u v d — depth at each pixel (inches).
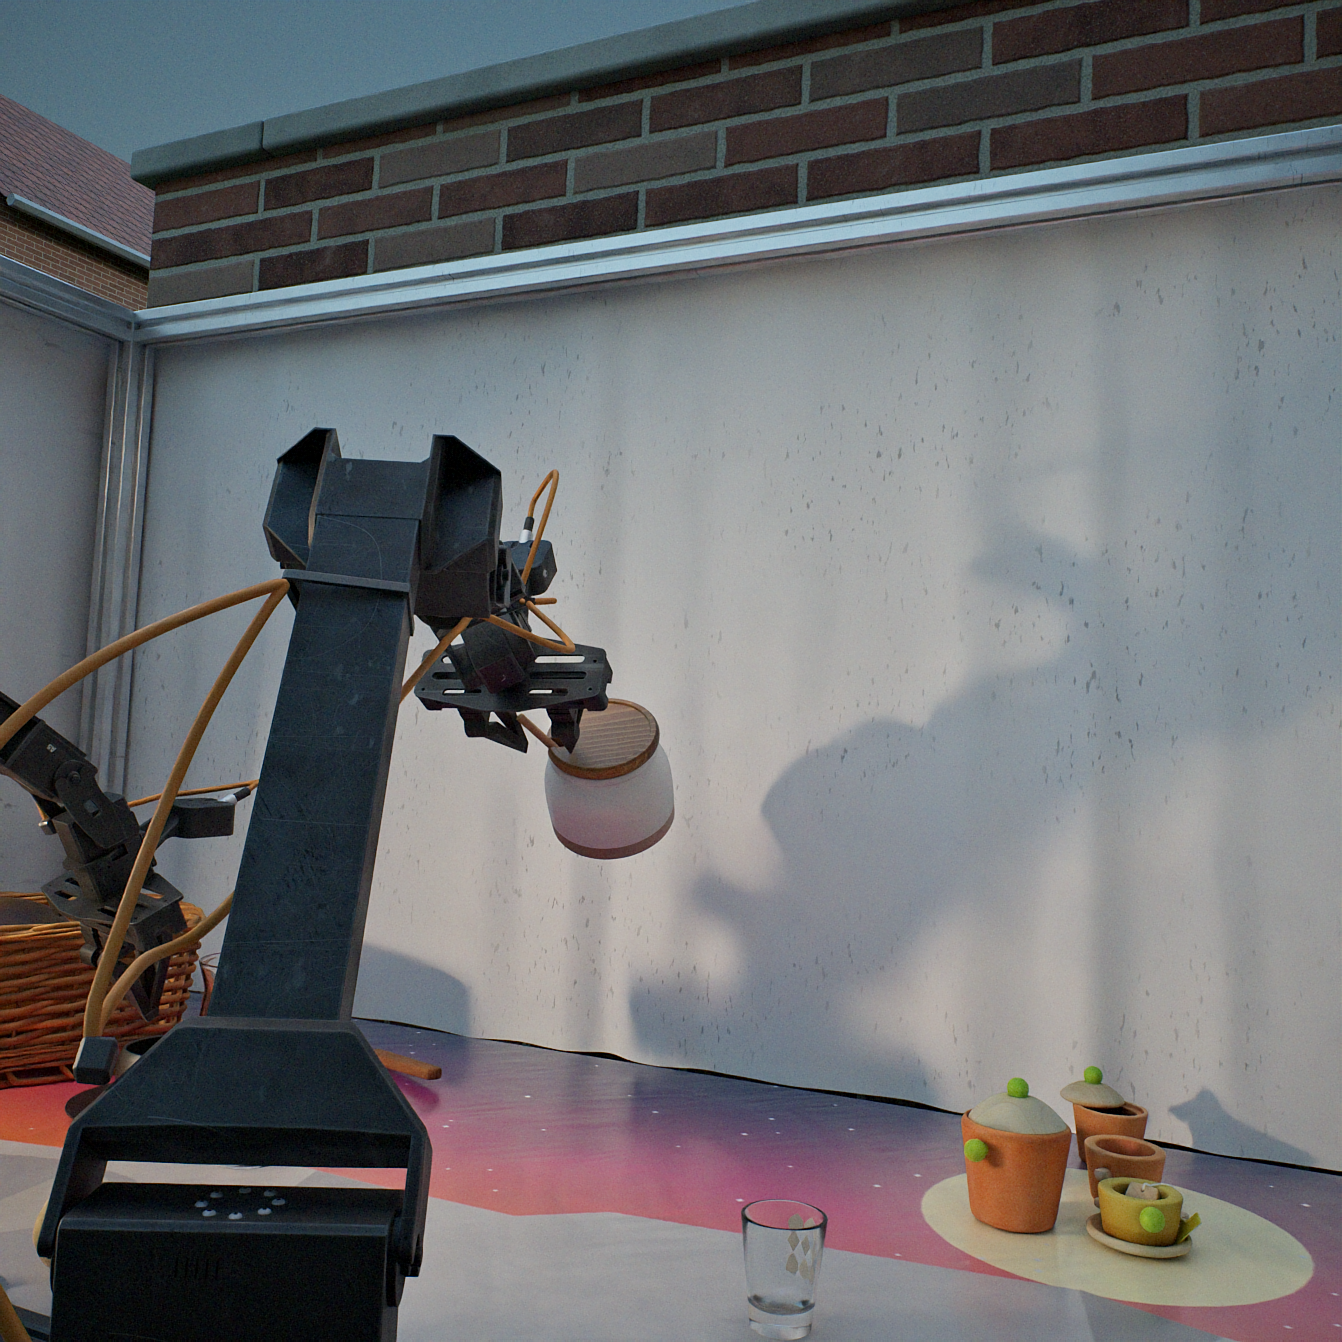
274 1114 14.30
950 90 57.40
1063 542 45.35
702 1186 35.97
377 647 18.40
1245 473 43.03
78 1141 14.06
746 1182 36.48
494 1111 42.57
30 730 35.00
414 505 20.01
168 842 62.86
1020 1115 33.59
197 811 38.96
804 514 49.42
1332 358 42.19
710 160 62.53
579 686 37.12
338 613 18.70
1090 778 43.88
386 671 18.17
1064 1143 33.40
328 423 60.40
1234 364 43.38
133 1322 13.30
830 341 49.73
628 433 53.50
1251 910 41.76
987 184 45.49
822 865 48.13
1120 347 45.04
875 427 48.82
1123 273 45.24
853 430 49.14
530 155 67.35
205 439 63.61
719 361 51.90
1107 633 44.22
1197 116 52.59
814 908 48.05
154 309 63.08
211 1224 13.47
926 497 47.73
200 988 60.71
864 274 49.47
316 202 73.78
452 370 57.60
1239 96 51.93
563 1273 29.50
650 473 52.67
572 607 53.40
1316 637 41.70
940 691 46.77
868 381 49.07
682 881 50.38
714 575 51.15
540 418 55.40
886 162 58.46
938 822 46.43
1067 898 44.01
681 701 51.07
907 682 47.61
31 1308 26.51
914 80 58.20
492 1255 30.38
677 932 50.22
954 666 46.50
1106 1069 42.97
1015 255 47.05
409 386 58.69
